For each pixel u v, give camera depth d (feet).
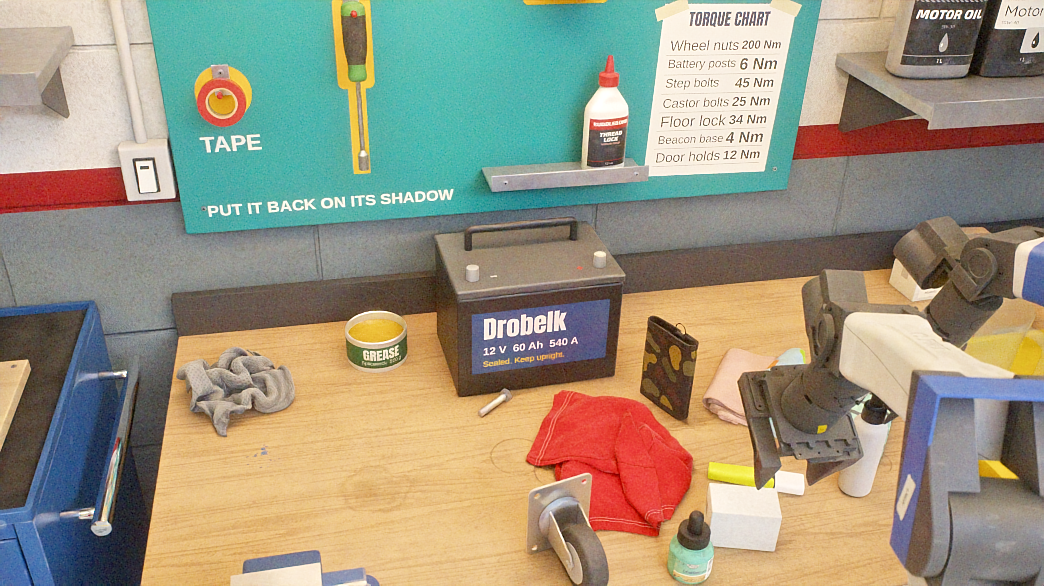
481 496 3.866
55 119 4.207
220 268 4.752
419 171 4.618
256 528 3.679
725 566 3.573
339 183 4.557
